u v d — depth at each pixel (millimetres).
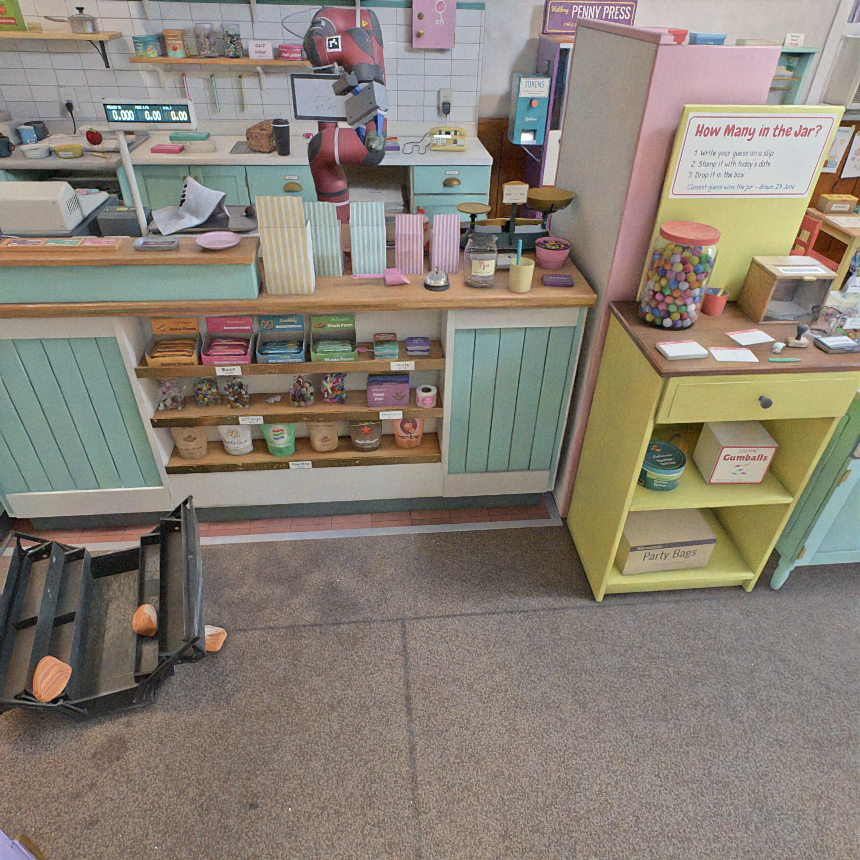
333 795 1559
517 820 1523
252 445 2218
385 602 2041
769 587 2131
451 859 1453
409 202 3536
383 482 2239
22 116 3444
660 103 1526
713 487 1880
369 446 2189
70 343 1812
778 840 1503
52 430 1985
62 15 3194
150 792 1556
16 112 3430
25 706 1559
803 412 1624
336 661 1862
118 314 1737
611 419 1868
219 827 1496
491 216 4017
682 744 1685
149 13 3205
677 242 1542
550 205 2024
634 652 1912
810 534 1907
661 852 1475
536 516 2385
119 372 1884
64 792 1551
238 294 1754
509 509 2413
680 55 1467
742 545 2120
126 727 1687
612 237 1774
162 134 3554
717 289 1762
